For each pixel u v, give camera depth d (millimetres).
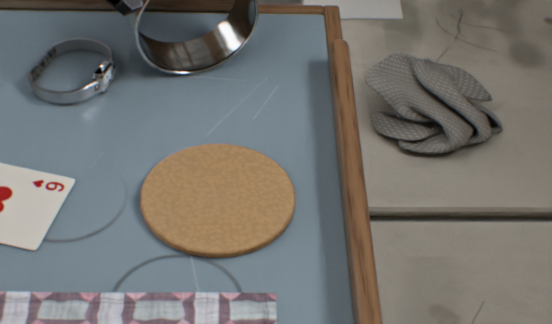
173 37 827
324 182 726
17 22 832
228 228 685
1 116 757
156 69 800
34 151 734
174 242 676
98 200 705
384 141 1161
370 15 1313
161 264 670
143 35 805
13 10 842
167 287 658
